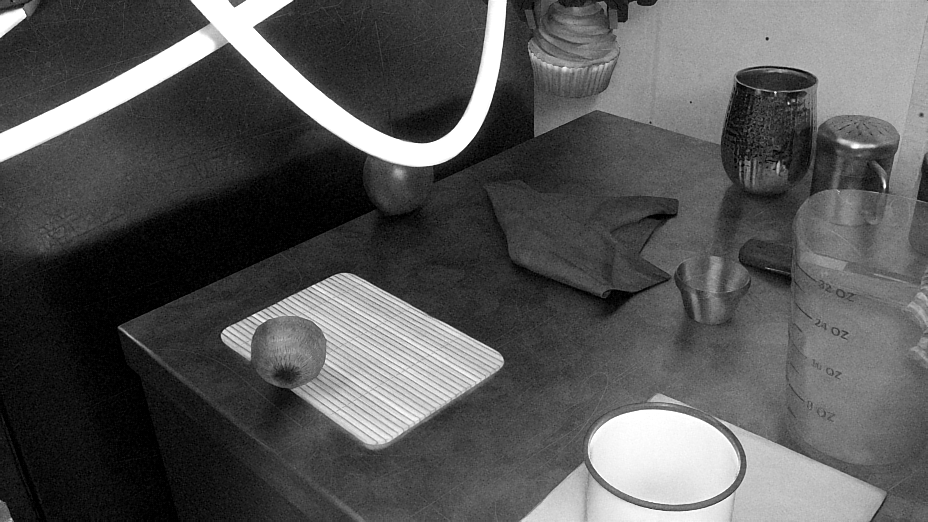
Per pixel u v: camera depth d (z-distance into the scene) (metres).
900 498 0.572
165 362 0.732
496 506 0.581
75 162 0.799
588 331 0.743
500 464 0.614
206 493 0.799
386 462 0.620
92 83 0.787
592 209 0.917
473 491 0.593
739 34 1.011
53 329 0.836
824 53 0.950
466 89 1.115
